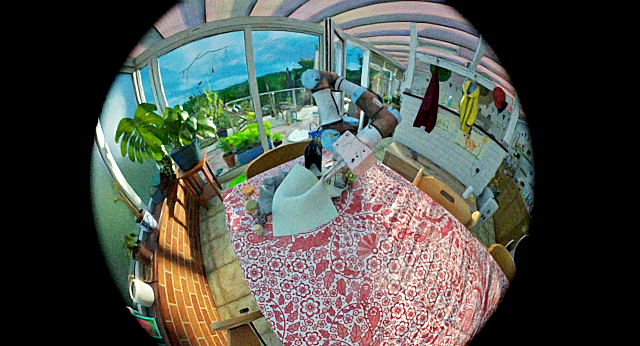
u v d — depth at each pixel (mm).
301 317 196
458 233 284
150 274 208
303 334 161
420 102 1031
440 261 238
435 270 224
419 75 2429
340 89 429
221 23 454
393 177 539
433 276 213
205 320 347
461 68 387
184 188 1078
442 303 138
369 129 328
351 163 338
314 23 948
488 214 496
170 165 787
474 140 627
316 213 398
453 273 190
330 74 387
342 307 211
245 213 416
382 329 149
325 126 447
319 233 367
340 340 146
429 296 174
